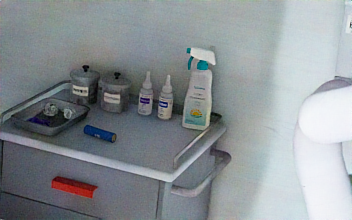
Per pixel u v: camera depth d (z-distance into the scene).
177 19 2.905
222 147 2.970
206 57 2.780
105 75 3.050
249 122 2.913
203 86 2.799
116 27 2.988
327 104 1.481
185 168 2.590
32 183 2.684
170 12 2.907
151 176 2.515
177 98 2.980
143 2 2.931
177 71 2.954
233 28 2.847
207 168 2.896
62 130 2.693
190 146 2.627
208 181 2.656
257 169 2.947
